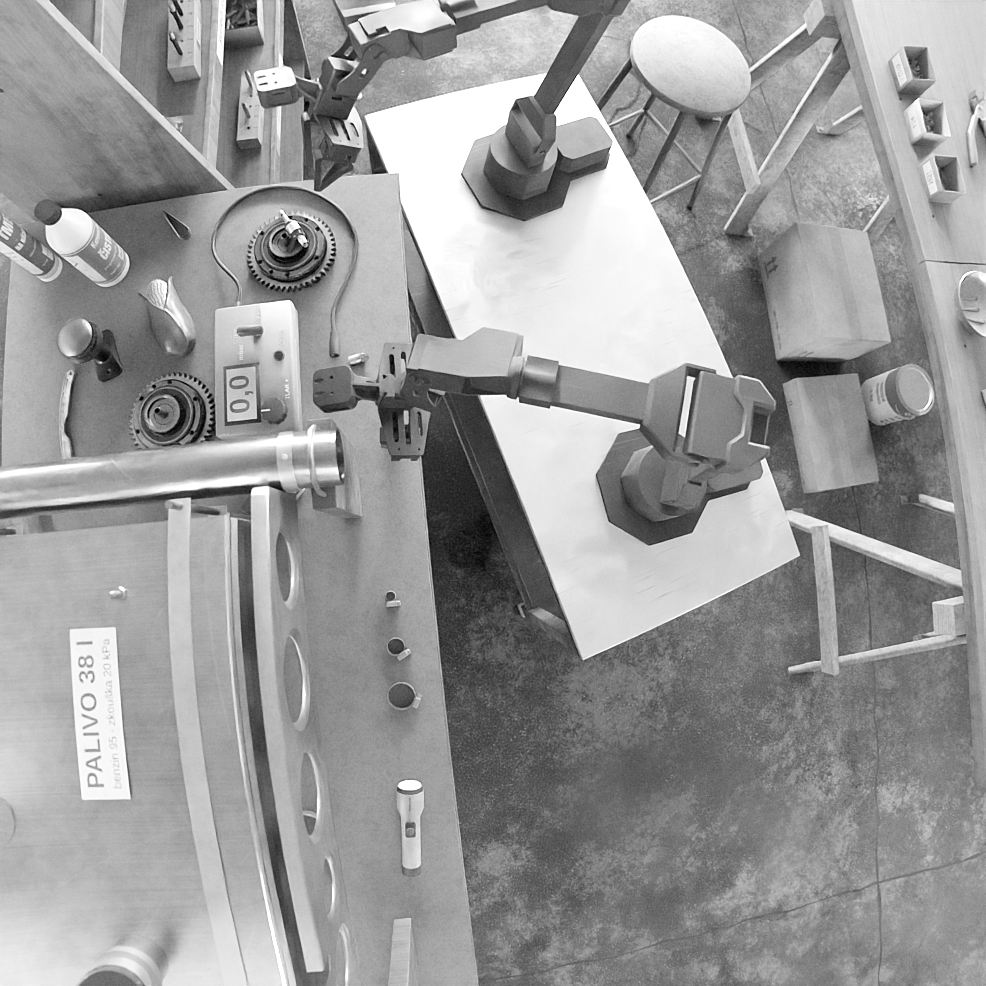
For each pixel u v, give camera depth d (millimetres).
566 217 1010
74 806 439
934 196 978
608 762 1628
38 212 641
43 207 642
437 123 1005
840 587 1746
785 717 1692
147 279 830
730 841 1641
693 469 773
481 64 1787
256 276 845
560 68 747
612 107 1819
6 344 798
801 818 1670
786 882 1647
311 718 567
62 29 543
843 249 1581
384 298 863
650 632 1672
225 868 447
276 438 555
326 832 548
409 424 705
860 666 1732
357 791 798
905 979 1658
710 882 1624
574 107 1036
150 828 444
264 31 1138
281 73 570
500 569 1646
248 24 1106
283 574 815
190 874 443
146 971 406
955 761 1744
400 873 792
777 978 1616
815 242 1571
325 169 1699
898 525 1789
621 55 1848
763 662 1699
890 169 1057
